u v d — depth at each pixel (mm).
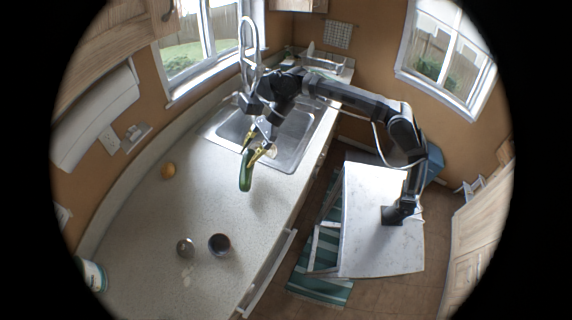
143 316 209
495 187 551
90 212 309
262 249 434
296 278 1065
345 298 920
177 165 620
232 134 883
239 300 330
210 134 732
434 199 1420
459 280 541
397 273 373
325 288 997
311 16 1126
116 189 436
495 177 575
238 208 516
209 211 503
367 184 609
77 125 142
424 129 1310
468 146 1017
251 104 384
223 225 476
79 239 228
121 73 220
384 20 852
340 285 1002
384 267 398
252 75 1070
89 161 303
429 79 1030
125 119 429
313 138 719
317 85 351
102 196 376
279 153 915
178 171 601
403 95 1234
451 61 735
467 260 589
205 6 570
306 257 1176
